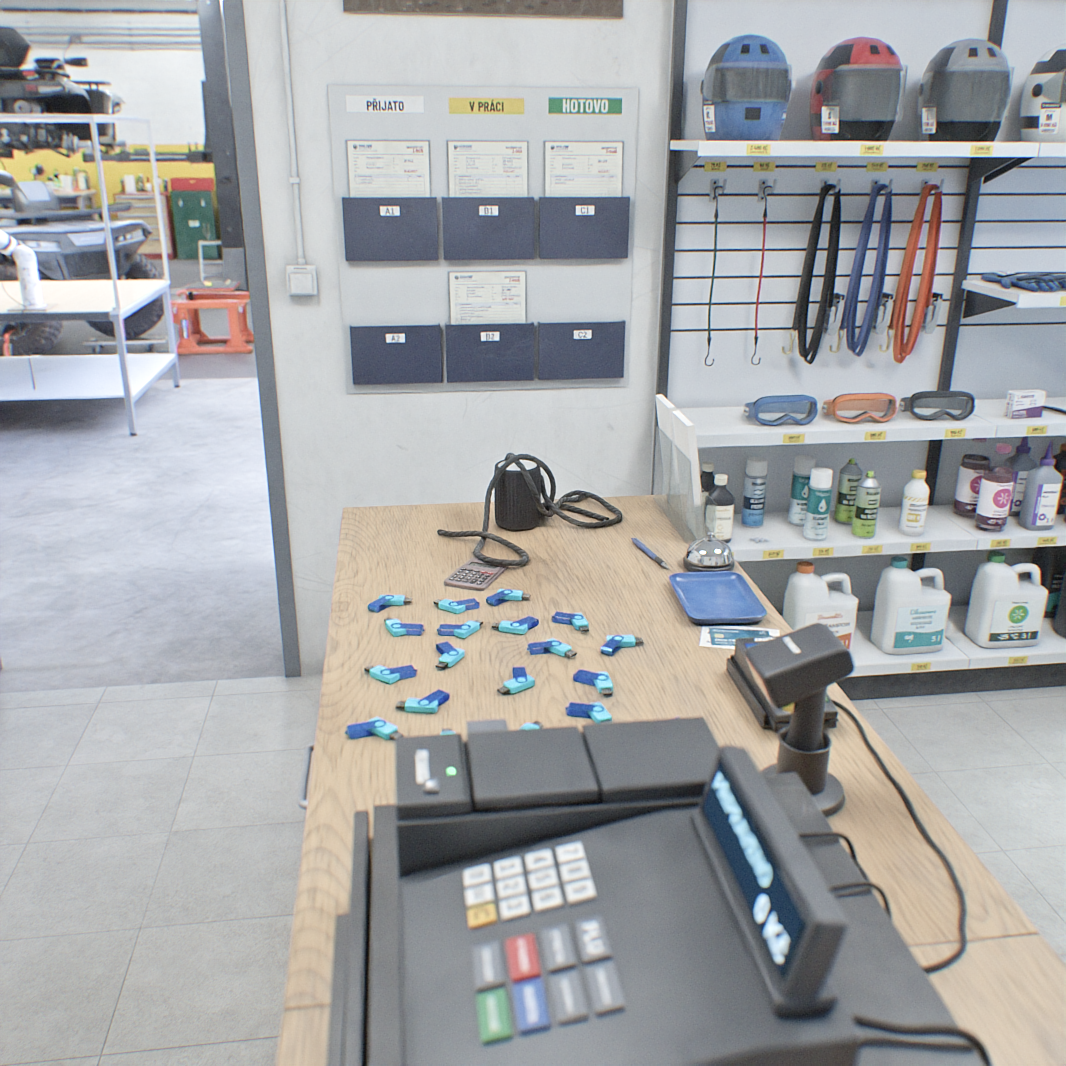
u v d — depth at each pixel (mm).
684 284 2953
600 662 1407
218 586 3885
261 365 2885
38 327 7119
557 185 2816
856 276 2951
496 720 903
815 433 2820
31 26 13157
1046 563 3280
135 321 7966
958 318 3073
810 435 2820
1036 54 2859
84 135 10328
